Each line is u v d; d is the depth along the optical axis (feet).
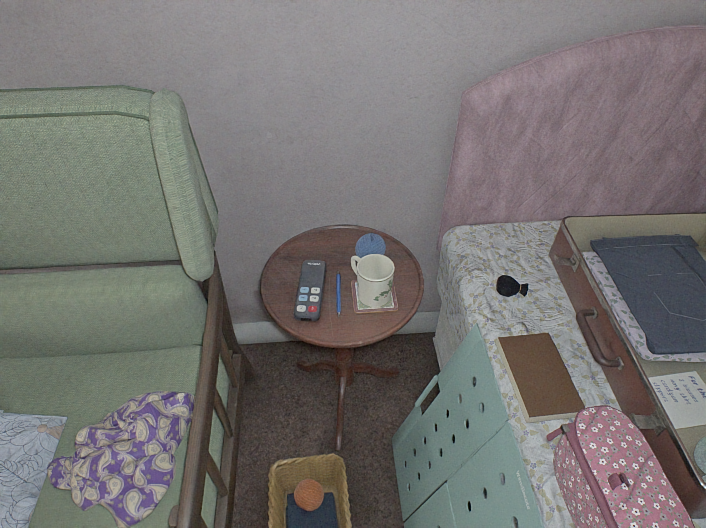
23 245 3.249
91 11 3.045
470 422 3.399
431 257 4.860
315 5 3.121
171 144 2.510
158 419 3.099
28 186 2.801
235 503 4.351
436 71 3.496
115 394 3.541
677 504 2.172
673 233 3.867
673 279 3.484
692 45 3.267
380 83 3.527
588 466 2.304
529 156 3.783
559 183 3.999
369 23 3.226
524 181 3.953
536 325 3.469
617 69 3.327
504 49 3.421
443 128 3.831
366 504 4.345
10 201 2.885
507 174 3.894
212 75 3.390
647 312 3.272
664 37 3.257
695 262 3.626
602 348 3.165
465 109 3.537
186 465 2.543
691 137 3.774
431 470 3.861
